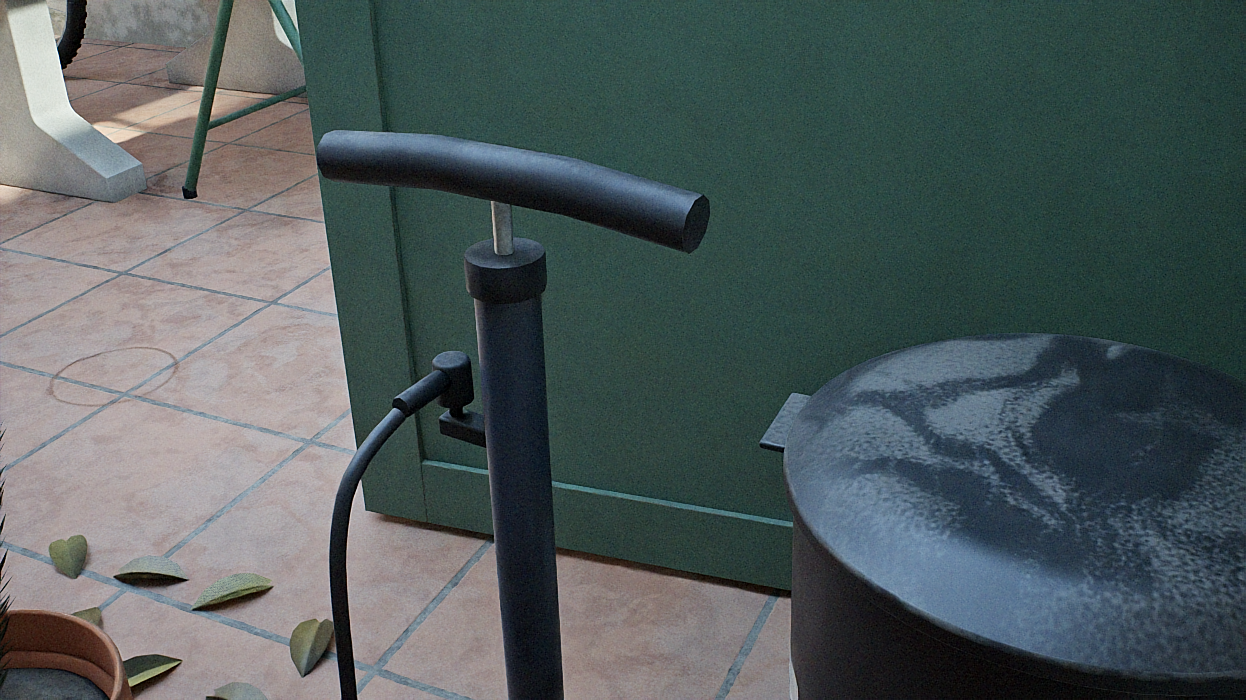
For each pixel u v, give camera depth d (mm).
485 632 1138
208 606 1179
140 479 1383
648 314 1089
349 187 1122
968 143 931
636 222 553
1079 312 961
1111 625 493
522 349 628
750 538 1152
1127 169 901
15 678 860
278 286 1859
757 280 1040
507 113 1046
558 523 1220
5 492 1364
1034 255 953
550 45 1006
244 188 2264
